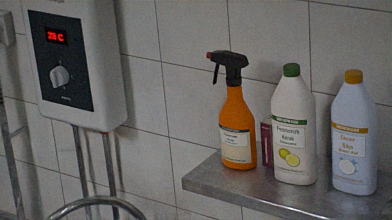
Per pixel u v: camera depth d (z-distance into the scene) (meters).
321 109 2.000
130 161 2.416
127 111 2.331
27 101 2.561
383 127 1.928
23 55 2.494
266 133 1.984
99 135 2.446
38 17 2.251
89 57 2.208
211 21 2.078
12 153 2.564
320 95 1.987
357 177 1.865
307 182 1.931
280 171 1.945
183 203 2.364
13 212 2.805
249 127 1.972
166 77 2.225
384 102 1.903
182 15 2.120
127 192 2.471
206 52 2.122
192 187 2.000
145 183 2.417
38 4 2.236
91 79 2.234
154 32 2.190
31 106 2.559
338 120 1.836
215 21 2.072
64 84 2.293
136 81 2.288
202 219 2.347
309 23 1.931
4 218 2.813
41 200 2.702
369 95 1.815
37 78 2.346
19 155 2.678
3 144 2.700
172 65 2.198
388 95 1.891
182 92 2.214
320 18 1.911
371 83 1.903
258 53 2.038
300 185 1.939
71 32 2.206
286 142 1.906
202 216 2.343
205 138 2.230
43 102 2.370
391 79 1.872
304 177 1.925
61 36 2.229
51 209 2.692
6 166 2.734
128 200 2.482
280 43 1.994
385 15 1.823
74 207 2.252
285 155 1.920
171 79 2.218
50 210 2.696
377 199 1.866
